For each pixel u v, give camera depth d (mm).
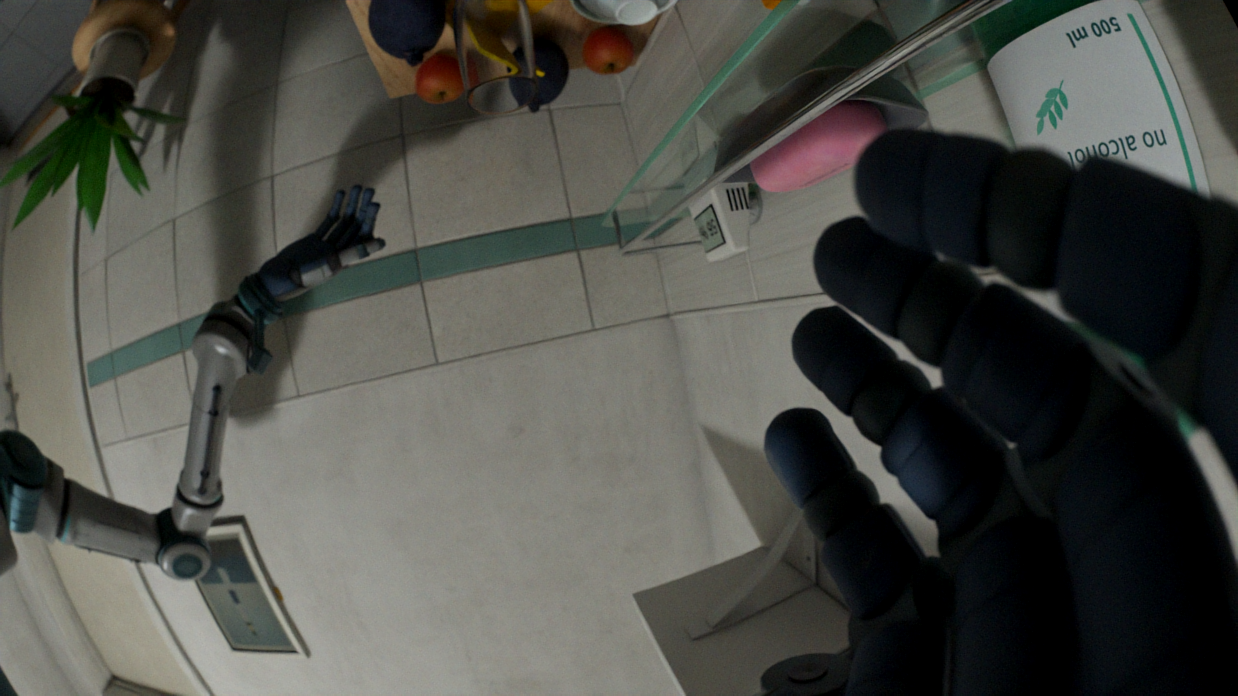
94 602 460
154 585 485
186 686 551
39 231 401
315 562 594
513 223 649
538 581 685
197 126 494
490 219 641
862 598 50
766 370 472
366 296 602
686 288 618
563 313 671
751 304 455
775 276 400
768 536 531
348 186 586
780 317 424
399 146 601
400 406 629
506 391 666
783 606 402
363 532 616
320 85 558
